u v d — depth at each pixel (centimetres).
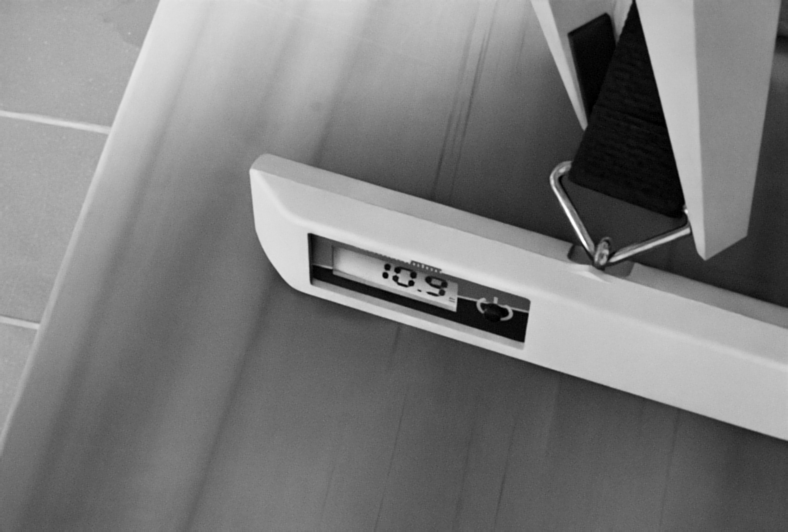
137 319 38.9
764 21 29.7
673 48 30.2
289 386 38.0
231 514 36.3
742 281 39.5
